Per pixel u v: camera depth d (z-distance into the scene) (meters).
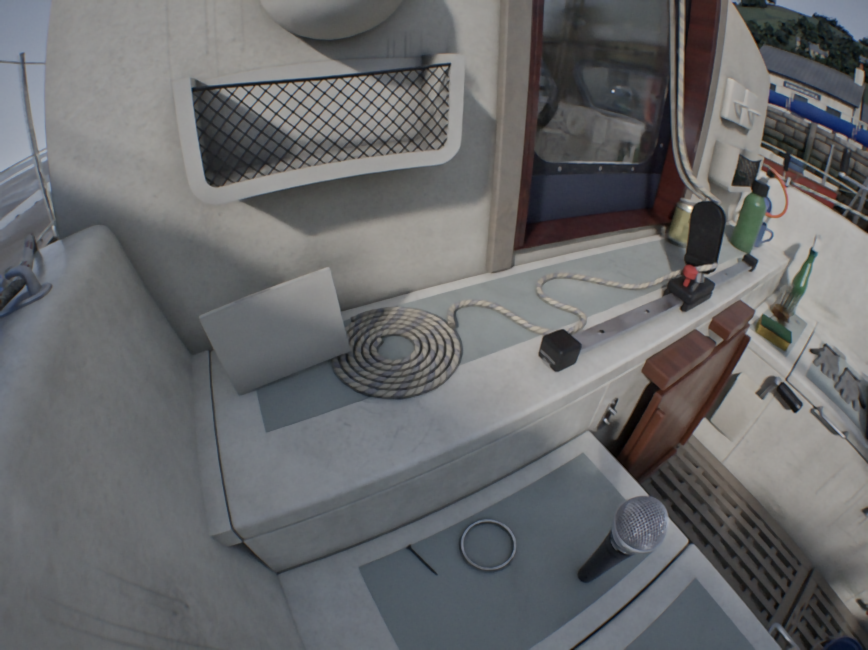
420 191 0.507
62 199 0.266
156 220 0.351
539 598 0.363
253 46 0.296
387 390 0.432
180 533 0.239
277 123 0.362
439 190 0.520
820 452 0.591
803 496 0.637
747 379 0.785
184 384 0.401
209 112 0.315
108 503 0.171
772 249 0.929
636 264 0.714
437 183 0.512
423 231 0.549
